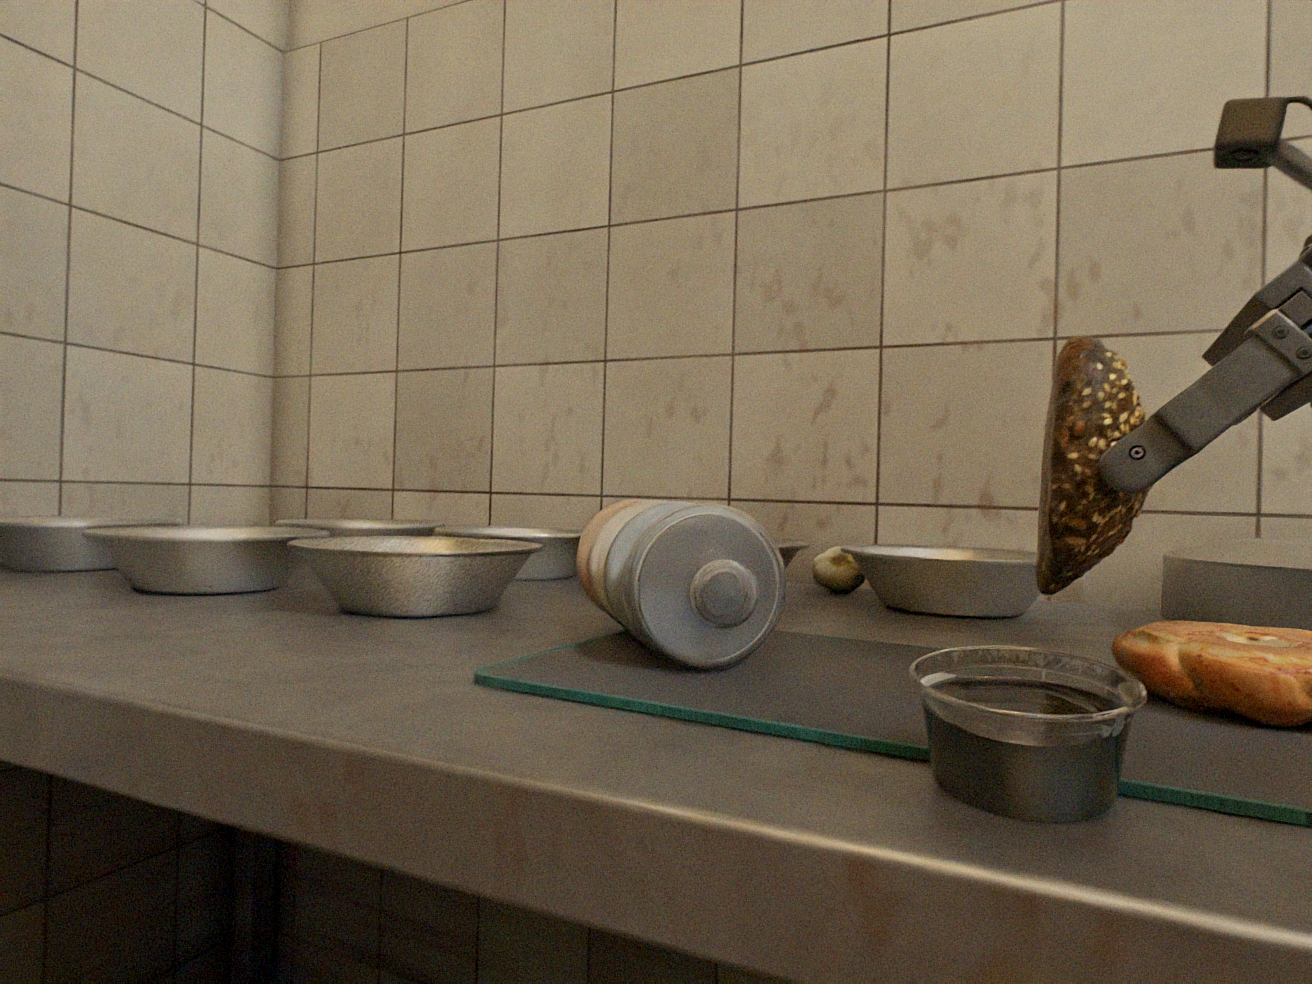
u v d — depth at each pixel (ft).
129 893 3.205
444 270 3.343
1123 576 2.307
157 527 2.285
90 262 3.026
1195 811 0.754
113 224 3.097
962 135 2.511
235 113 3.548
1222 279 2.223
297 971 3.611
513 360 3.192
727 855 0.709
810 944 0.677
